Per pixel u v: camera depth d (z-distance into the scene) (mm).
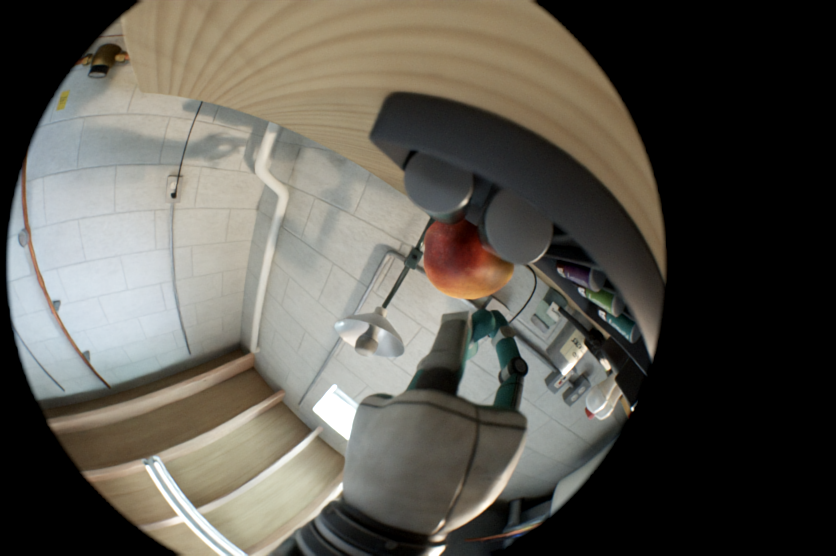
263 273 923
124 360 570
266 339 1176
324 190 717
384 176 311
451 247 183
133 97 192
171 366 942
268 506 431
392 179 303
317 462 867
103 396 363
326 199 718
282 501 500
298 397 1095
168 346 875
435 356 69
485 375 433
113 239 409
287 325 993
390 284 615
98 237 336
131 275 544
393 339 467
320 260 780
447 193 69
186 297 883
